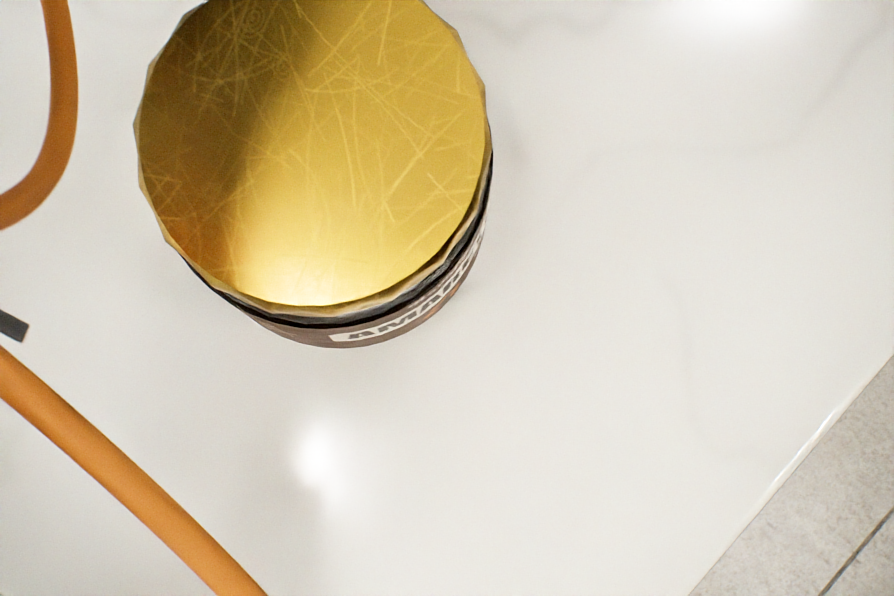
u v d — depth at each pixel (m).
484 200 0.566
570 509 0.554
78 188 0.567
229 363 0.560
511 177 0.567
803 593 1.458
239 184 0.435
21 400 0.229
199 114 0.437
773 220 0.565
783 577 1.460
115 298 0.563
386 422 0.558
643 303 0.562
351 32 0.439
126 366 0.560
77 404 0.559
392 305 0.487
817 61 0.571
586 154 0.567
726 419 0.557
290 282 0.432
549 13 0.573
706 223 0.565
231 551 0.553
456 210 0.434
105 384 0.560
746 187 0.566
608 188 0.566
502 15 0.573
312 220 0.434
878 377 1.478
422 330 0.561
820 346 0.560
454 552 0.553
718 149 0.567
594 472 0.556
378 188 0.435
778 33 0.572
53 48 0.334
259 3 0.440
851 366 0.559
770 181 0.566
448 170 0.435
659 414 0.558
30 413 0.230
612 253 0.564
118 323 0.562
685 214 0.565
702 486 0.555
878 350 0.560
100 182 0.567
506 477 0.556
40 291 0.563
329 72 0.438
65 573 0.553
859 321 0.561
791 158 0.567
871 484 1.468
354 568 0.553
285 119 0.437
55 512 0.555
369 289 0.432
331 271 0.432
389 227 0.434
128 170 0.568
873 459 1.470
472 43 0.572
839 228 0.564
